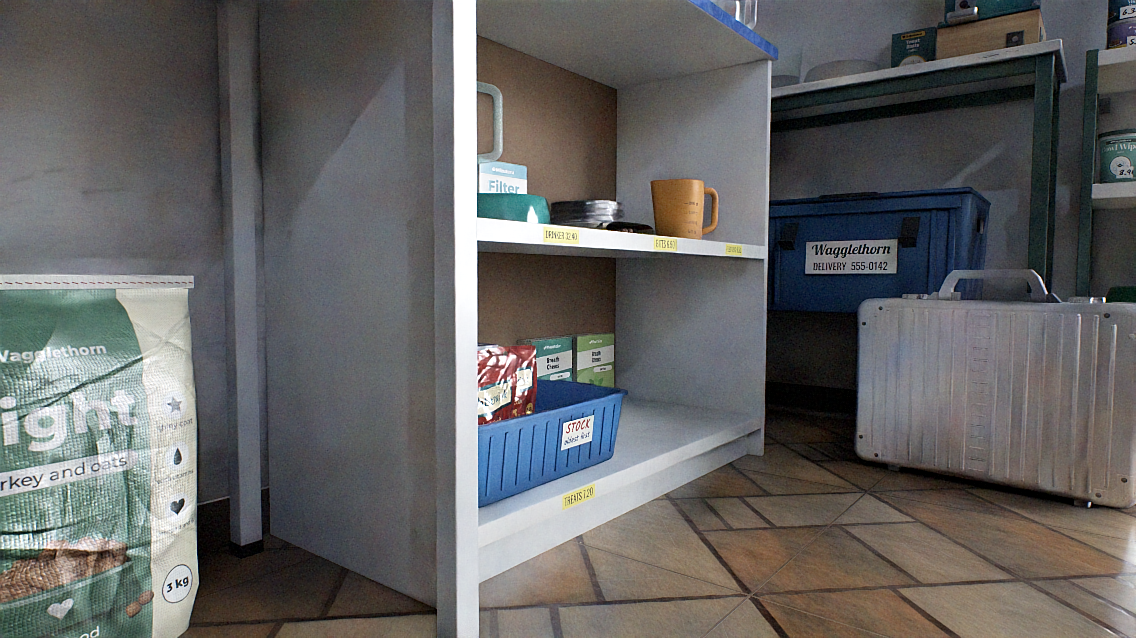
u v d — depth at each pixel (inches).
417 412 31.04
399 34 30.69
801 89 66.21
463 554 25.97
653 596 32.10
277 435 38.75
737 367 58.54
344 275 34.08
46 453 23.79
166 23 34.77
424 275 30.34
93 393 25.06
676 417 56.54
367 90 32.30
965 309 48.74
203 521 36.83
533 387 45.50
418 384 30.91
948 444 49.80
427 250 30.14
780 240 62.95
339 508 35.23
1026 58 55.58
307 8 35.09
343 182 33.80
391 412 32.21
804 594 32.36
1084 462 44.17
